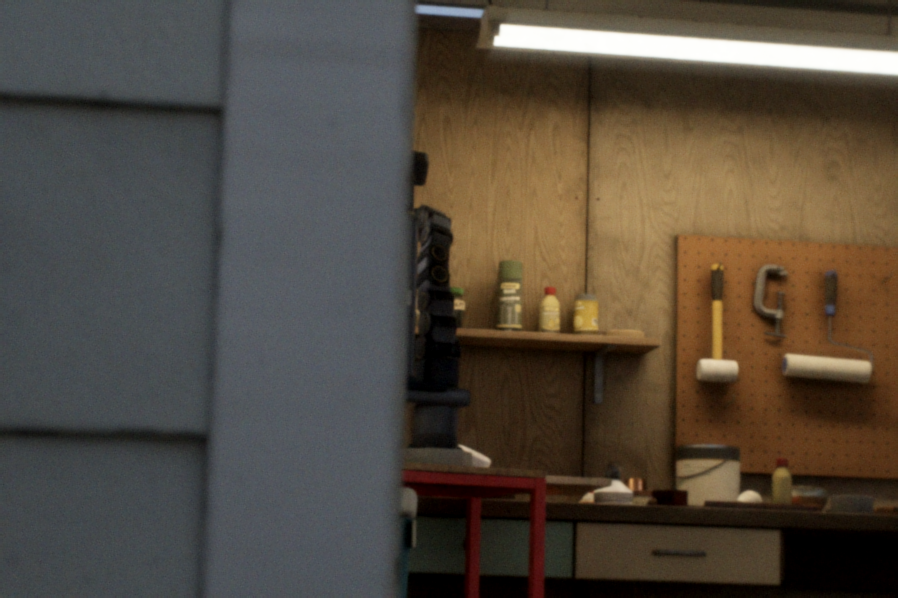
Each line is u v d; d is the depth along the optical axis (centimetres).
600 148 613.3
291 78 103.7
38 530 99.8
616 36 561.7
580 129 613.2
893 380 614.2
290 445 101.1
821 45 568.1
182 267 102.4
